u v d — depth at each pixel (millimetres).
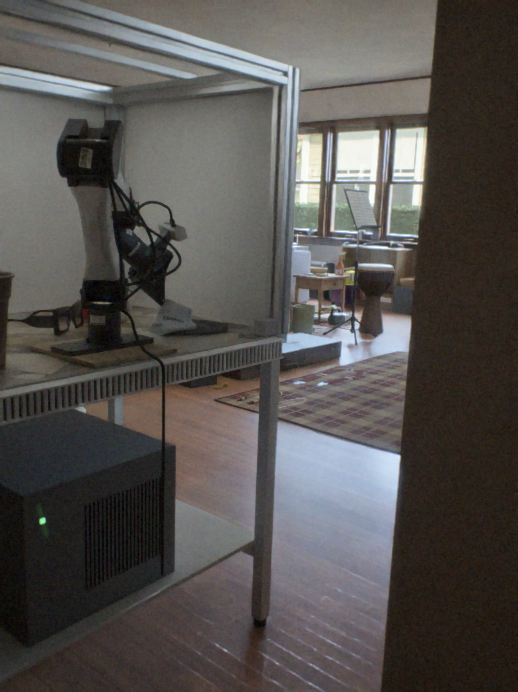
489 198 754
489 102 741
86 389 1100
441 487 839
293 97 1446
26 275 1708
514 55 717
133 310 1809
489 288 767
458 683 858
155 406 3506
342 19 5069
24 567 1194
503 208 745
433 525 854
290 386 3980
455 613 848
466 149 765
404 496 877
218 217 1649
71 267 1807
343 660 1573
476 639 833
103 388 1127
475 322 783
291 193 1488
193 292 1738
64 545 1251
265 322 1493
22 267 1696
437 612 866
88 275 1238
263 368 1562
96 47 6272
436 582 861
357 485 2585
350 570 1970
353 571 1965
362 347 5238
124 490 1346
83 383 1095
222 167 1619
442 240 798
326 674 1524
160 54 1181
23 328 1498
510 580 794
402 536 887
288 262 1519
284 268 1521
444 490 837
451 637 856
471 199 768
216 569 1949
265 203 1551
